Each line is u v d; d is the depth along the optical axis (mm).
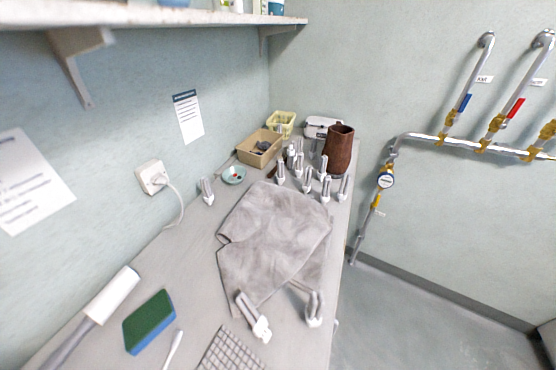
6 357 363
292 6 885
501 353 1048
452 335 1116
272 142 989
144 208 562
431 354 1055
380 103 901
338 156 696
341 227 581
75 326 406
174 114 588
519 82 663
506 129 736
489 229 934
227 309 421
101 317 387
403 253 1254
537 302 989
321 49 913
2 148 307
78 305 457
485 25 640
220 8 464
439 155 886
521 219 851
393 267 1354
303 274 466
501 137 753
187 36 572
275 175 797
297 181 761
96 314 382
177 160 636
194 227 600
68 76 358
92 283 475
